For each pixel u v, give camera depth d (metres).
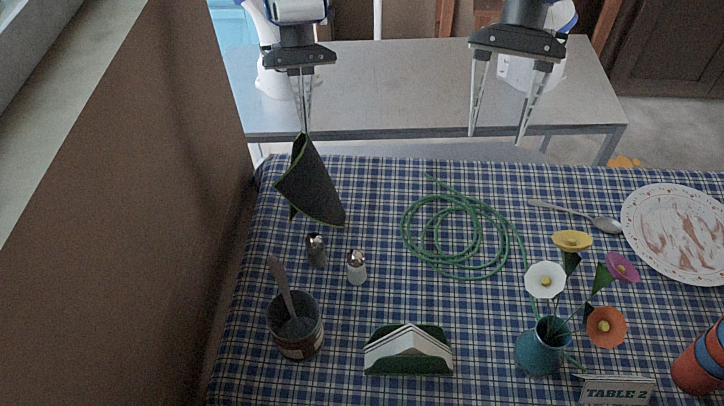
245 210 1.211
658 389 0.809
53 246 0.523
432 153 1.735
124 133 0.653
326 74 1.420
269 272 0.975
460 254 0.977
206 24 0.910
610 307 0.595
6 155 0.523
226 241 1.082
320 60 0.767
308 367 0.861
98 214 0.603
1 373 0.455
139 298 0.713
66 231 0.544
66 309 0.549
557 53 0.583
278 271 0.798
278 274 0.800
